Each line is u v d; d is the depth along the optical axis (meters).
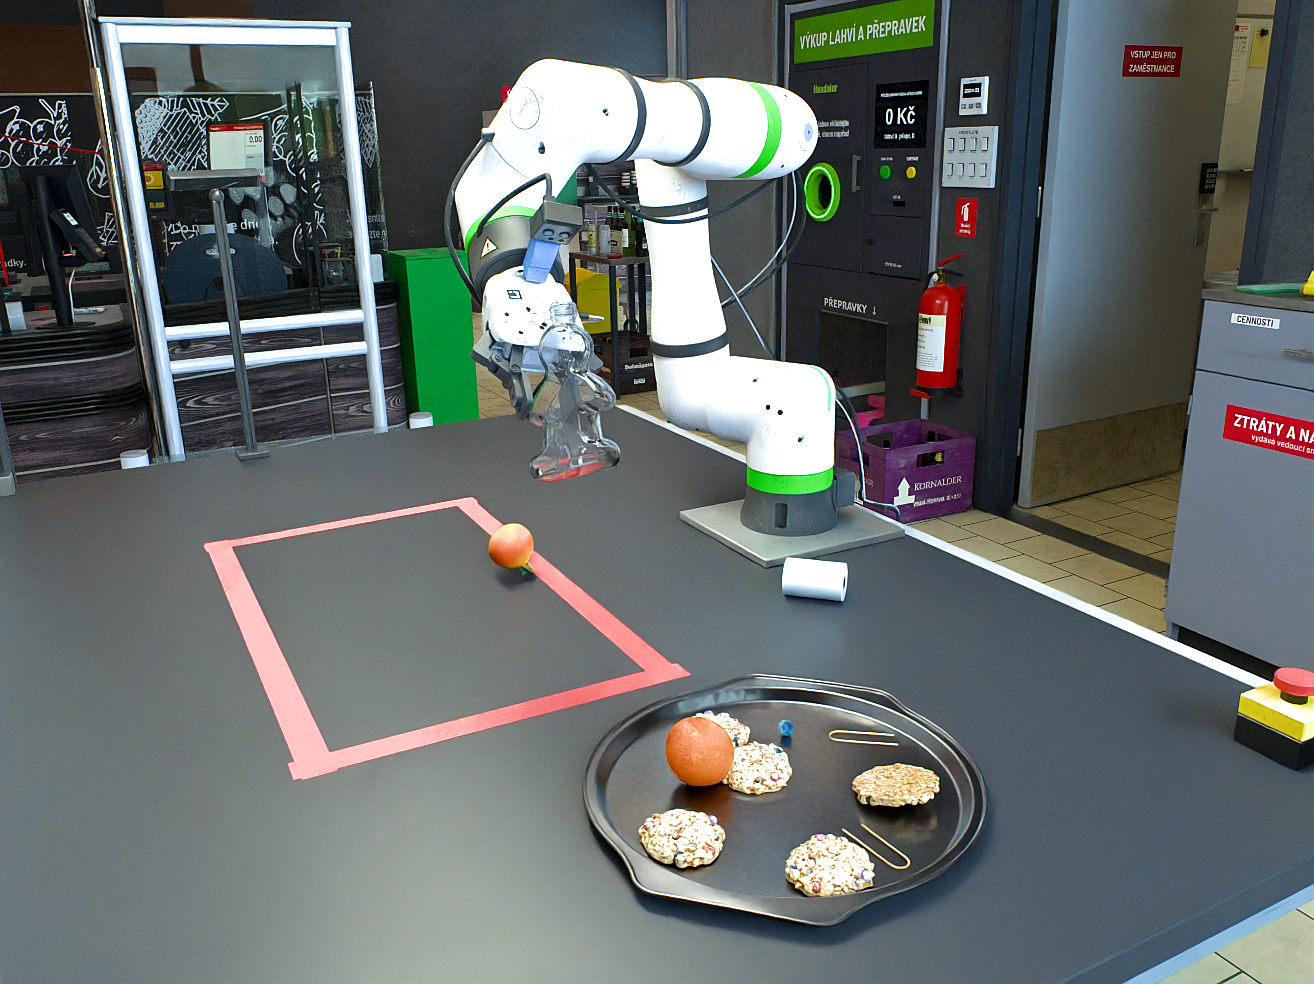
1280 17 2.739
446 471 2.096
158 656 1.351
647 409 5.665
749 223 5.139
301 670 1.304
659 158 1.321
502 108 1.180
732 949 0.834
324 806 1.031
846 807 1.007
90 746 1.147
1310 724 1.032
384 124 9.545
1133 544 3.633
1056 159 3.613
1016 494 4.170
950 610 1.421
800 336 4.863
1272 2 4.279
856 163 4.285
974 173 3.734
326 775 1.082
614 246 6.056
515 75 9.958
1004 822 0.980
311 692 1.250
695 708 1.186
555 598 1.493
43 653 1.367
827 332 4.794
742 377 1.667
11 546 1.751
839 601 1.459
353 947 0.847
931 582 1.513
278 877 0.931
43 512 1.916
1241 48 4.247
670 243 1.642
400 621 1.433
